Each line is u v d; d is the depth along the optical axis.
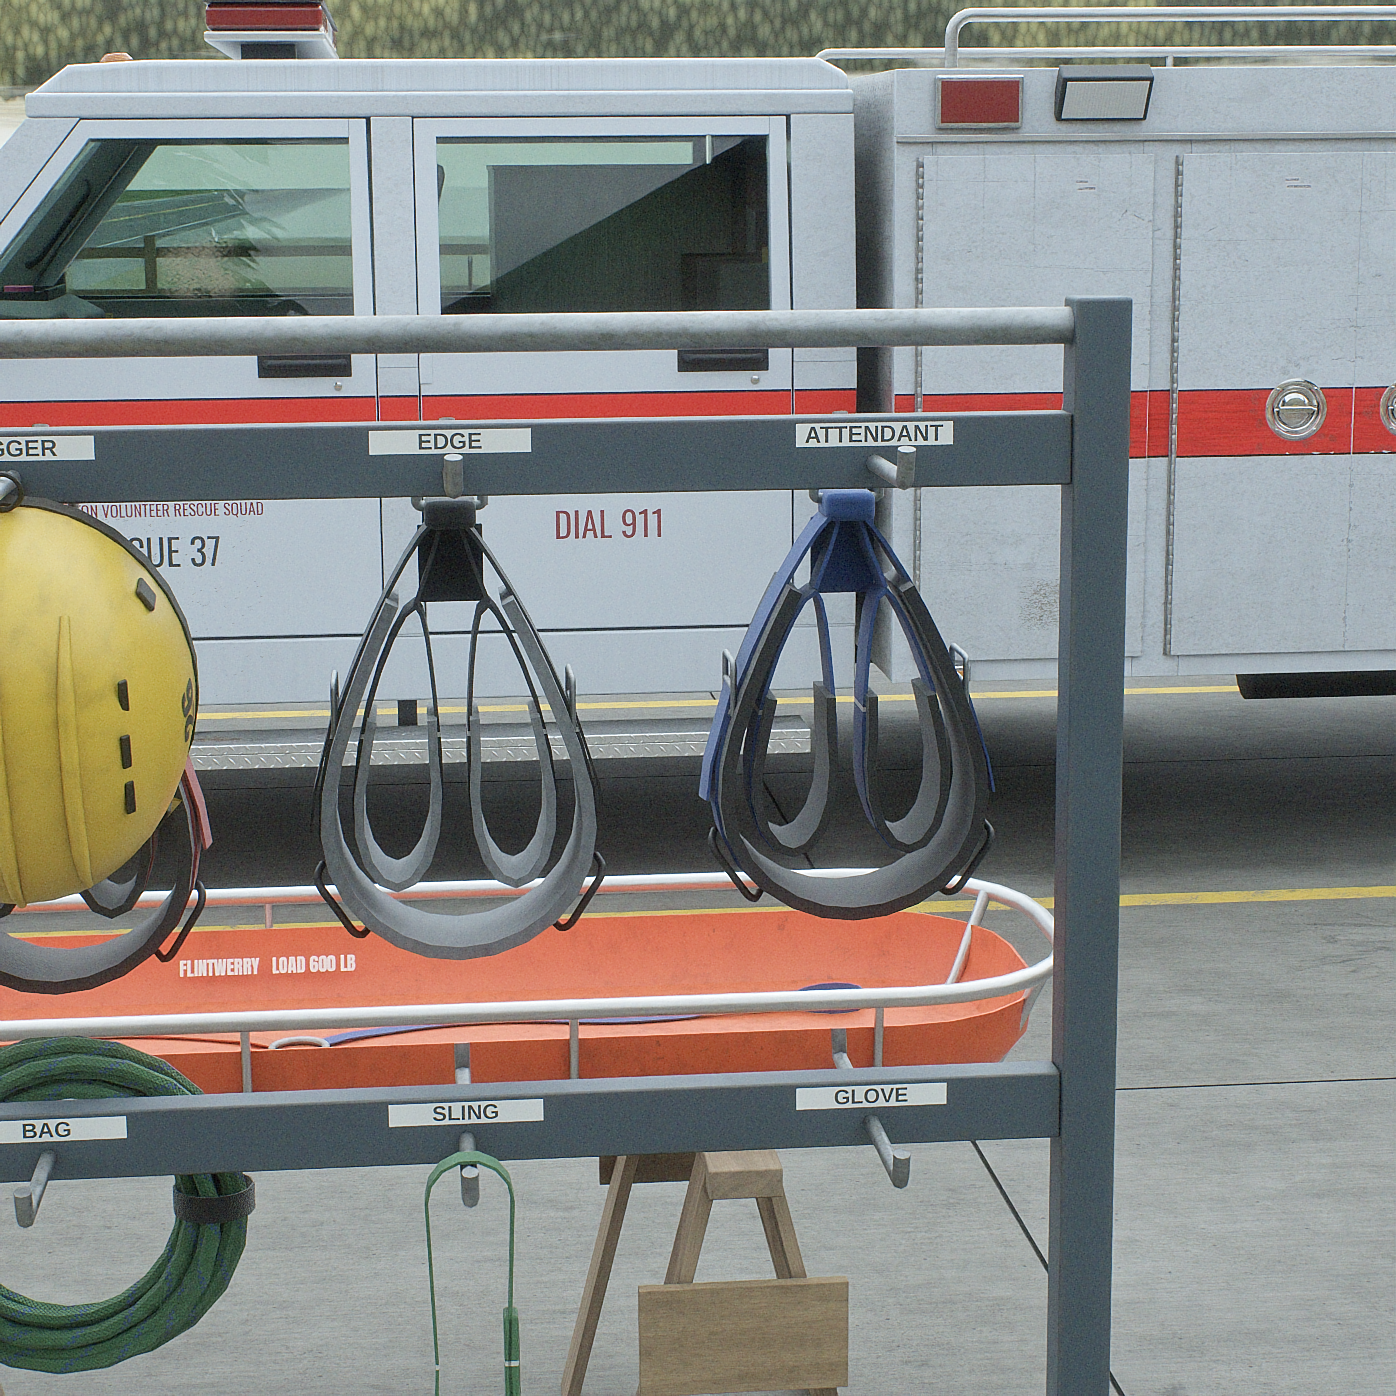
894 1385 4.182
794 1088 1.998
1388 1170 5.059
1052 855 7.385
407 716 7.090
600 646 7.036
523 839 7.607
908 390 6.787
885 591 2.038
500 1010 3.373
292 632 6.950
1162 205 6.766
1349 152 6.776
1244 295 6.813
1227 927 6.676
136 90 6.769
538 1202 4.933
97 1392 4.182
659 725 7.027
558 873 2.097
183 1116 1.956
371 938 3.936
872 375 7.102
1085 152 6.723
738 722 2.029
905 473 1.793
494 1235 4.782
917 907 6.875
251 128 6.764
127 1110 1.952
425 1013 3.364
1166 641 6.959
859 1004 3.418
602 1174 4.125
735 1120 1.998
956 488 6.830
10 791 1.769
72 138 6.724
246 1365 4.271
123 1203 4.946
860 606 7.391
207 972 3.912
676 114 6.865
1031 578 6.891
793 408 6.978
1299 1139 5.223
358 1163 1.975
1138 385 6.828
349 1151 1.973
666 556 7.010
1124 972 6.310
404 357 6.852
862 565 2.078
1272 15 6.774
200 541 6.885
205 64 6.775
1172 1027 5.905
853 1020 3.795
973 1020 3.496
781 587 2.037
